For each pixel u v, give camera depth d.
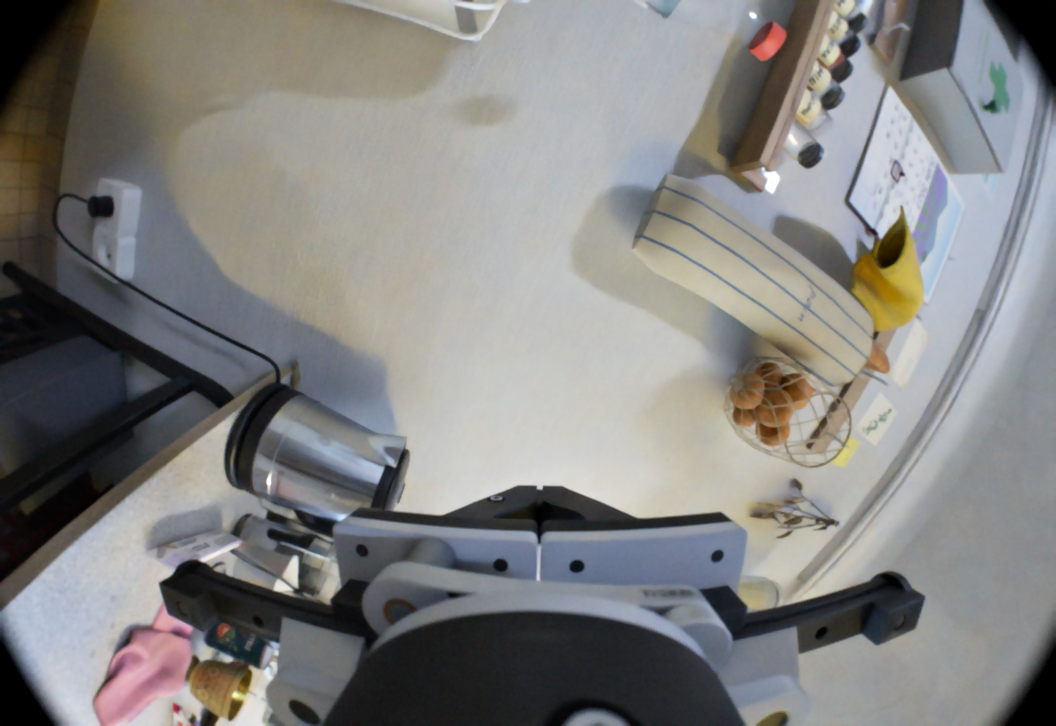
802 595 0.800
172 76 0.282
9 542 0.186
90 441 0.208
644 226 0.384
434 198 0.403
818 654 0.780
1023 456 0.436
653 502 0.610
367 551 0.060
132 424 0.267
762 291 0.378
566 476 0.570
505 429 0.528
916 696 0.436
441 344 0.473
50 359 0.274
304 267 0.418
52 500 0.282
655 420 0.542
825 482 0.652
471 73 0.347
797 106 0.308
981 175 0.391
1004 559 0.401
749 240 0.356
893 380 0.565
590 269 0.449
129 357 0.432
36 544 0.215
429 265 0.433
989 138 0.272
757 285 0.375
